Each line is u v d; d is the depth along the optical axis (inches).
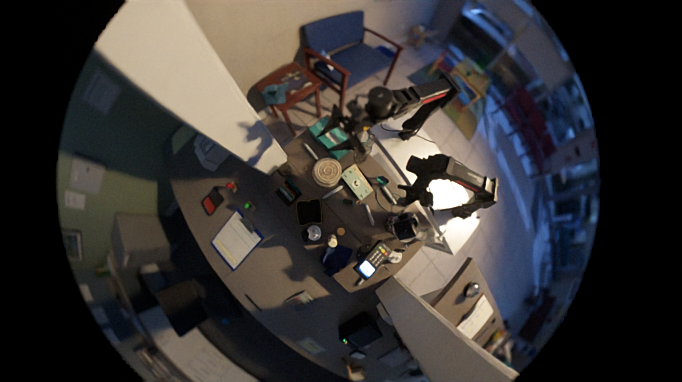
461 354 4.59
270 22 30.02
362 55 53.25
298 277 28.57
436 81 14.15
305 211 26.63
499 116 71.32
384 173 30.08
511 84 73.56
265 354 45.20
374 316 26.54
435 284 52.88
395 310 17.24
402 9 48.09
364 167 30.30
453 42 88.98
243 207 31.21
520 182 61.39
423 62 77.06
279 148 25.74
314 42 43.37
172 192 51.20
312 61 57.25
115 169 19.10
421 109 21.42
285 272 28.75
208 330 46.17
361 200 29.14
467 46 90.90
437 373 4.33
